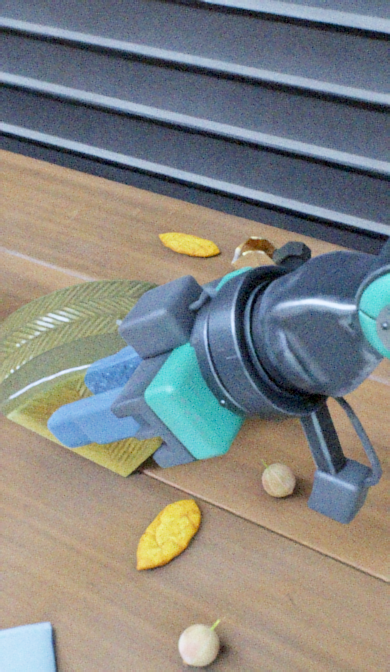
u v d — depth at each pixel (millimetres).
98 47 925
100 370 403
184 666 446
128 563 498
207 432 315
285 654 451
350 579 487
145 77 929
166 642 458
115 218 809
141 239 779
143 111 941
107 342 507
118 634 462
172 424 319
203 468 556
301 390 306
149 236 783
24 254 763
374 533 512
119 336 511
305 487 542
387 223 867
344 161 843
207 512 527
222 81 882
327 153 853
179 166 967
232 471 553
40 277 732
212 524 520
